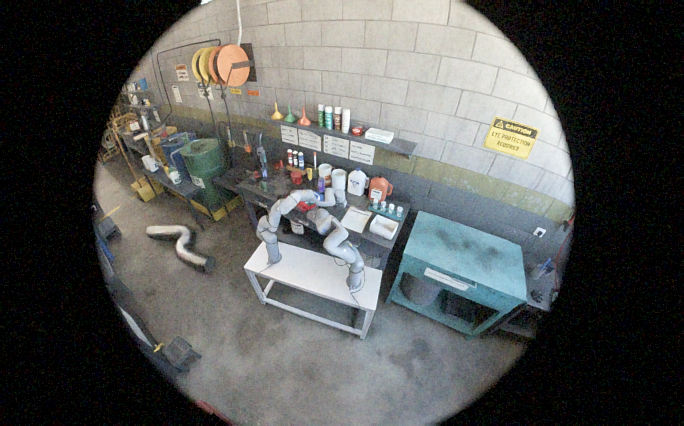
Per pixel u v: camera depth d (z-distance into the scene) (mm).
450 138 1635
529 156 1390
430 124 1654
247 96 2442
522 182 1514
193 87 2842
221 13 1929
